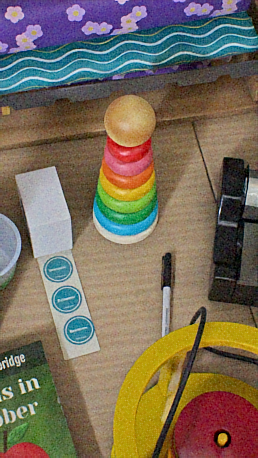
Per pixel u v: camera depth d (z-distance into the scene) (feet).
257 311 3.079
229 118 3.564
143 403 2.825
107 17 2.936
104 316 3.043
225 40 3.104
